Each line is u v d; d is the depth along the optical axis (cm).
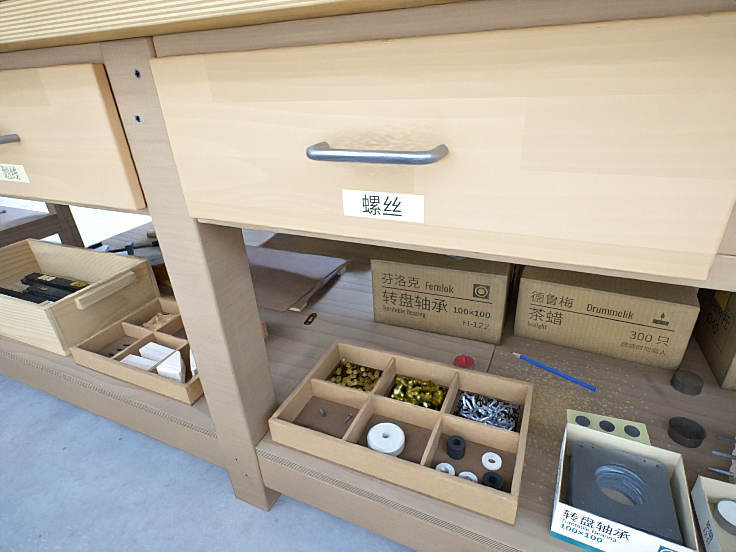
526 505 51.4
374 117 30.7
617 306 70.8
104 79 41.5
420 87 28.4
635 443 51.9
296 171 35.6
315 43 31.8
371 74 29.4
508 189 28.9
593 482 48.6
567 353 76.8
